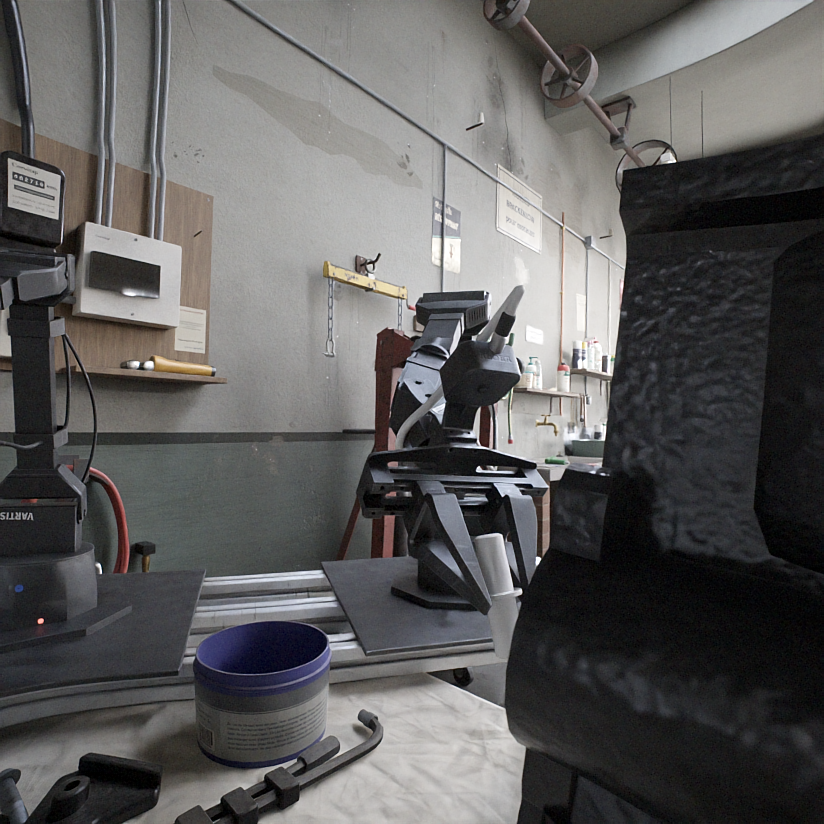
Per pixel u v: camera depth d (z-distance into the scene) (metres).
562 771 0.142
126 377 1.573
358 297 2.400
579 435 4.272
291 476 2.108
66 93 1.508
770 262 0.148
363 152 2.430
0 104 1.401
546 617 0.132
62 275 0.541
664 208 0.156
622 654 0.119
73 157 1.501
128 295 1.558
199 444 1.816
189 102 1.789
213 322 1.859
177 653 0.561
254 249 1.988
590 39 3.515
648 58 3.368
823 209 0.137
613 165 4.955
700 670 0.110
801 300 0.141
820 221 0.139
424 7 2.784
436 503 0.348
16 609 0.586
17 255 0.523
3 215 1.299
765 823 0.100
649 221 0.163
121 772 0.413
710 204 0.149
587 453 3.934
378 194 2.506
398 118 2.619
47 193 1.369
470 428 0.412
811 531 0.136
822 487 0.135
